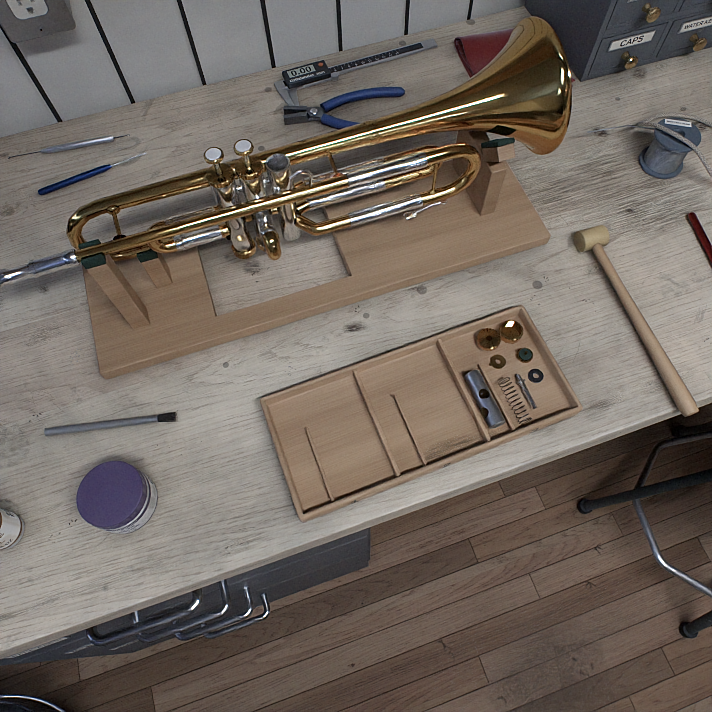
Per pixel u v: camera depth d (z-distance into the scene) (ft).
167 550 1.715
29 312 2.070
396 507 1.758
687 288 2.069
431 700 3.972
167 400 1.918
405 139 2.392
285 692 4.007
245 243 1.879
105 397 1.926
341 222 1.870
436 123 1.776
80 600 1.660
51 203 2.280
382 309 2.051
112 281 1.716
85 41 2.253
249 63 2.571
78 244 1.749
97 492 1.652
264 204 1.679
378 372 1.931
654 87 2.500
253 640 4.149
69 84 2.380
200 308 1.997
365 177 1.716
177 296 2.019
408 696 3.985
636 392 1.903
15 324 2.050
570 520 4.469
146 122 2.458
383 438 1.796
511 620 4.177
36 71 2.289
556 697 3.964
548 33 1.679
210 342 1.957
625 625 4.150
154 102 2.508
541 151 1.916
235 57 2.523
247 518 1.751
